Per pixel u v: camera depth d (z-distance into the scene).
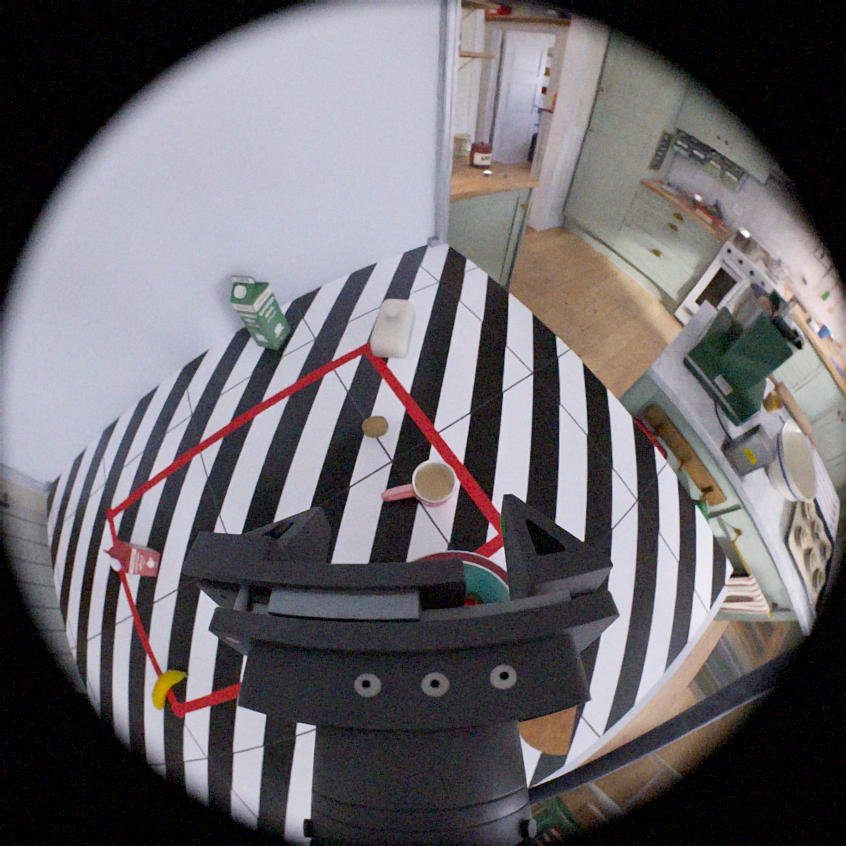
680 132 1.091
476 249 1.411
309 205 0.578
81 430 0.530
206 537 0.081
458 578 0.069
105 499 0.515
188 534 0.504
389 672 0.053
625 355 1.795
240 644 0.060
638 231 1.833
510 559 0.117
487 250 1.463
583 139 1.635
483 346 0.706
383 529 0.530
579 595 0.099
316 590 0.070
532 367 0.684
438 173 0.670
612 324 1.916
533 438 0.608
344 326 0.732
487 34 1.515
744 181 0.988
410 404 0.638
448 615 0.068
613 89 1.071
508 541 0.121
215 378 0.669
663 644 0.406
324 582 0.070
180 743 0.276
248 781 0.265
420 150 0.590
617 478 0.569
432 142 0.581
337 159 0.513
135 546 0.423
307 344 0.708
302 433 0.608
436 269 0.832
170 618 0.419
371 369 0.675
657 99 0.891
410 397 0.645
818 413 1.016
